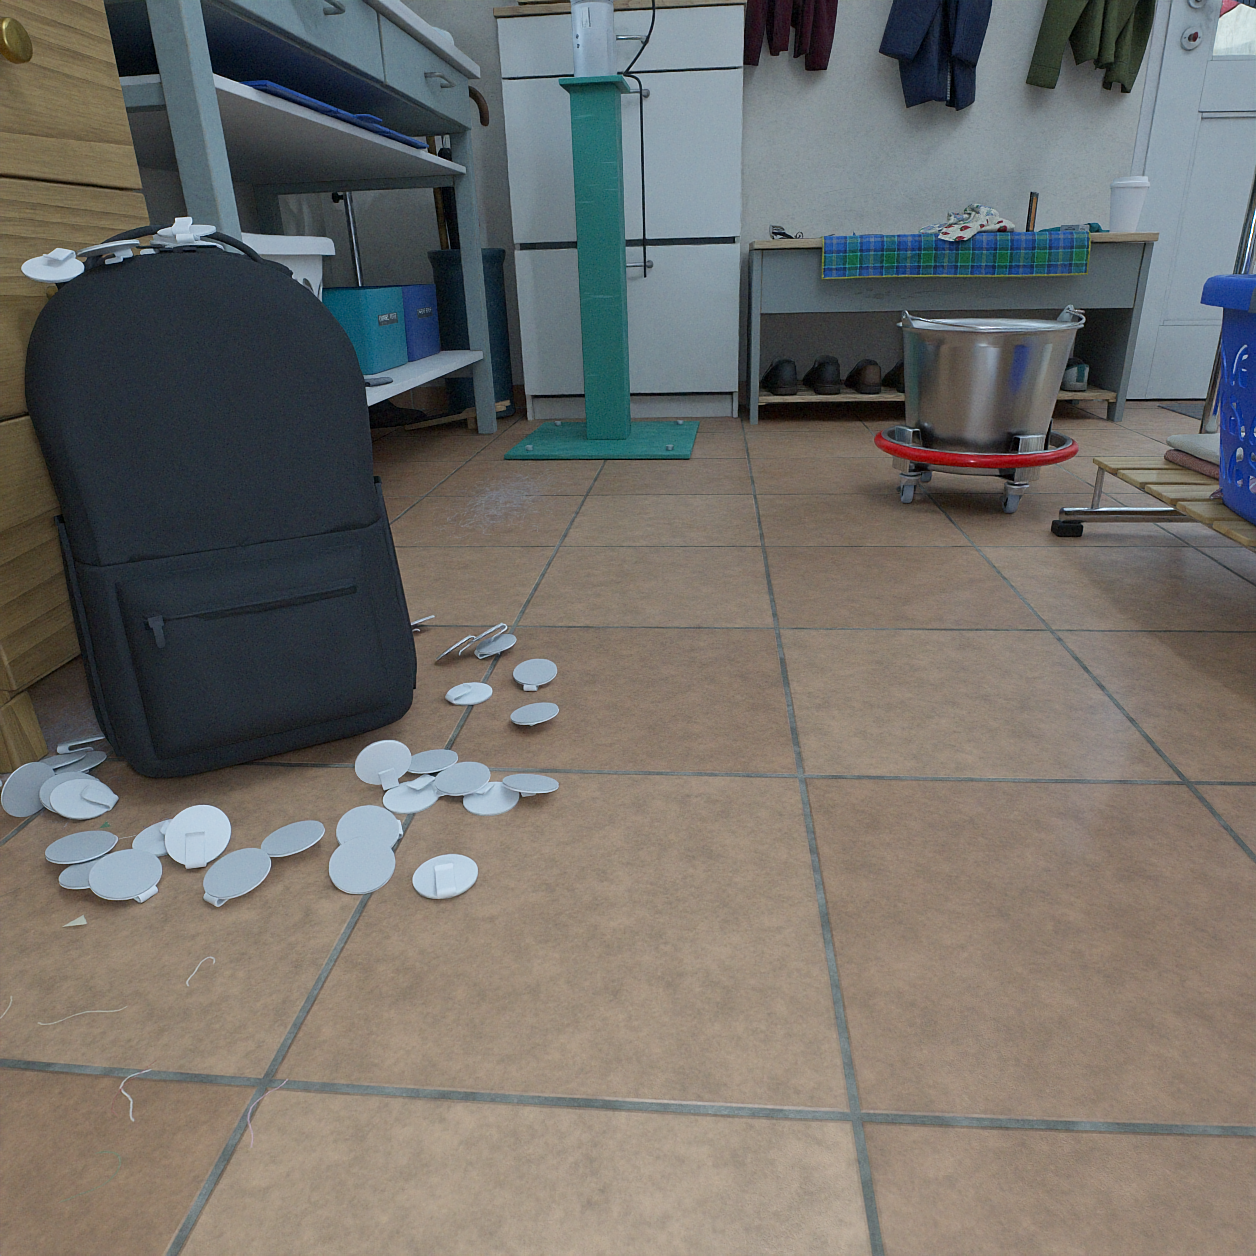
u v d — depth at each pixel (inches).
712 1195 16.27
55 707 35.77
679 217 88.84
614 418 83.10
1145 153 91.81
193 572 27.39
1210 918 22.62
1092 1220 15.56
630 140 86.35
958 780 29.05
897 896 23.86
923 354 56.23
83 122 32.50
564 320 93.88
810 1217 15.82
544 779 29.15
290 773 30.58
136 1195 16.46
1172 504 43.55
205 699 27.17
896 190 95.47
